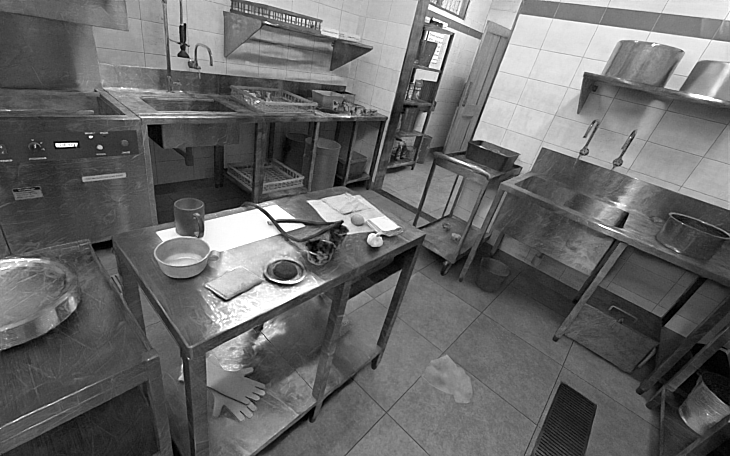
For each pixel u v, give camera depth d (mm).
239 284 861
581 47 2307
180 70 2500
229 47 2590
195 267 840
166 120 1947
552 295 2747
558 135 2525
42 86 1961
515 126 2710
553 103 2497
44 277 734
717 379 1673
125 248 905
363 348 1637
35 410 525
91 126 1685
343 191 1546
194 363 722
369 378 1706
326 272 997
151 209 2149
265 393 1338
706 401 1566
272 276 929
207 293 825
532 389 1862
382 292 2324
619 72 1931
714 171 2028
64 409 558
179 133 2126
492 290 2579
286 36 2982
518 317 2399
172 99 2340
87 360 640
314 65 3341
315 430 1429
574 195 2426
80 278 809
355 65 3632
